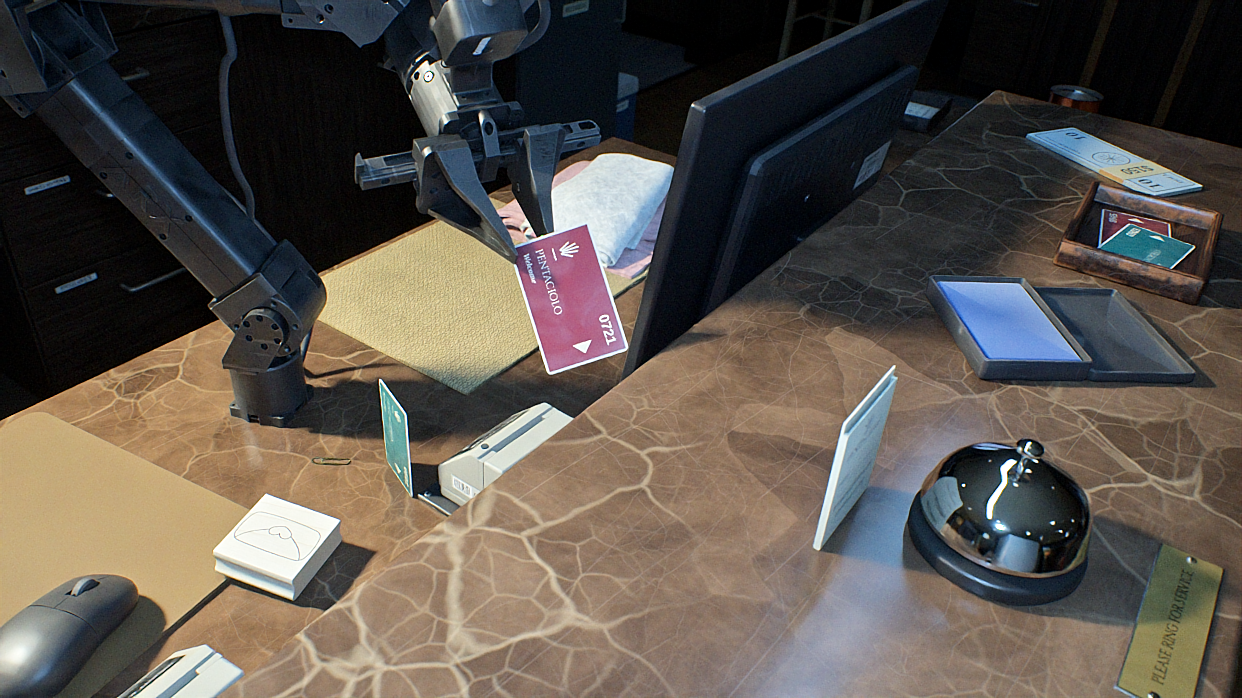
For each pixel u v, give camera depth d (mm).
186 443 819
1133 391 612
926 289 695
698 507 497
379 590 438
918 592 458
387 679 399
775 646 426
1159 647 436
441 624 425
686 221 697
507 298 1043
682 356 613
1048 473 457
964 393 598
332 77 2305
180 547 715
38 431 814
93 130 705
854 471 476
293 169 2310
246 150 2181
